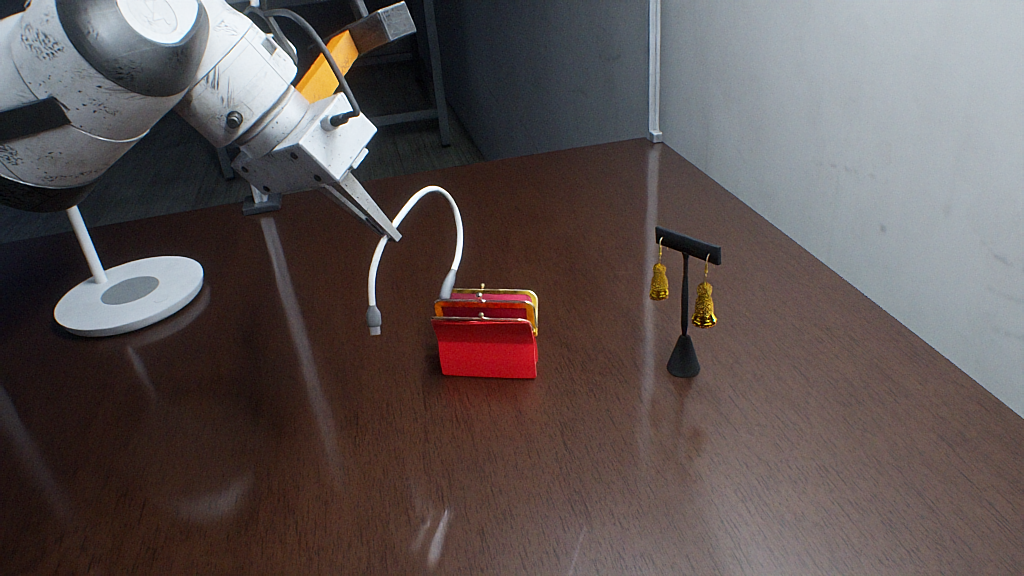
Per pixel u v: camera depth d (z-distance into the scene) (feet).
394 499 1.933
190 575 1.755
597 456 2.015
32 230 11.092
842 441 1.980
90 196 12.216
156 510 1.956
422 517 1.870
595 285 2.836
